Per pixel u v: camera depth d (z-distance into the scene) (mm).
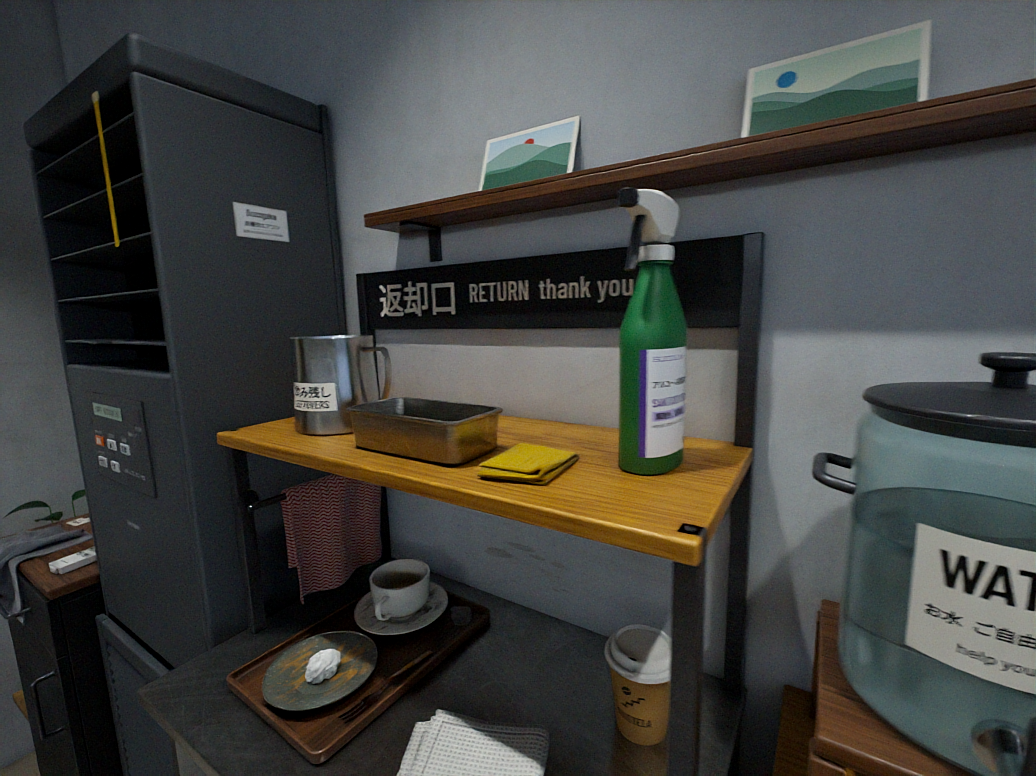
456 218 695
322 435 639
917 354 460
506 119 667
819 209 486
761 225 516
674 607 345
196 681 629
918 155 440
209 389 711
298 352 634
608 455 520
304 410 639
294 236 807
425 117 744
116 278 990
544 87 630
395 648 674
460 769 488
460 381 782
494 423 534
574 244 638
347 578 787
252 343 759
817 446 517
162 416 713
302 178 813
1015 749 287
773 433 539
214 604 735
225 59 1012
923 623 323
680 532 336
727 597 574
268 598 808
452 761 497
